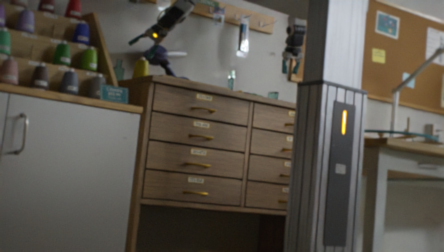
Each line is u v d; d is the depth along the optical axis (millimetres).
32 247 2260
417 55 4111
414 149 3097
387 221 3904
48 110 2318
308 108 2454
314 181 2377
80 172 2370
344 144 2472
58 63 2576
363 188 3811
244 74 3391
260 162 2877
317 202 2374
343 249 2449
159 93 2622
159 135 2612
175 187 2638
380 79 3916
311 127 2424
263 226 3331
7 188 2225
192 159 2689
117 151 2453
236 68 3366
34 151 2283
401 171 3179
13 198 2234
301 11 2799
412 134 3194
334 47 2490
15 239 2230
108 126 2439
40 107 2303
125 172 2466
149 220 3012
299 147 2445
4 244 2209
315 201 2369
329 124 2431
